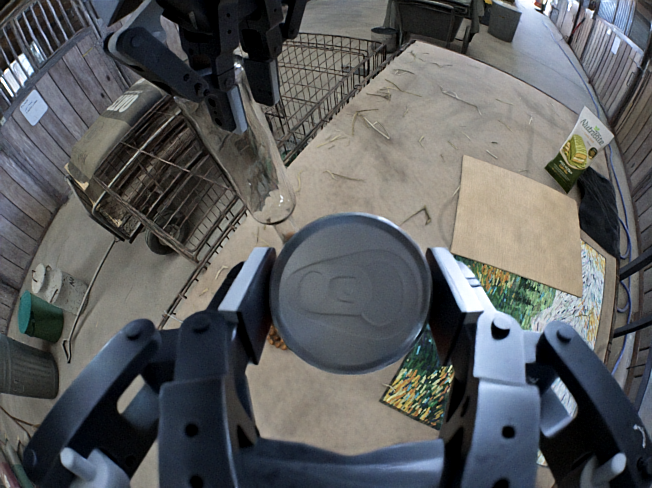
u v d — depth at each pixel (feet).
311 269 0.292
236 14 0.282
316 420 1.002
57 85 3.574
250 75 0.497
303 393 1.057
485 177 1.412
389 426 0.963
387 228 0.296
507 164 1.463
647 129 2.890
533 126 1.618
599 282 1.065
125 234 3.147
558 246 1.187
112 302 4.127
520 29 8.902
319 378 1.079
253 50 0.434
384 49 2.554
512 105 1.733
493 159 1.485
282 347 1.116
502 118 1.657
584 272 1.109
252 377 1.099
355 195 1.441
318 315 0.282
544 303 1.085
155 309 4.006
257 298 0.254
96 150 2.389
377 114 1.714
